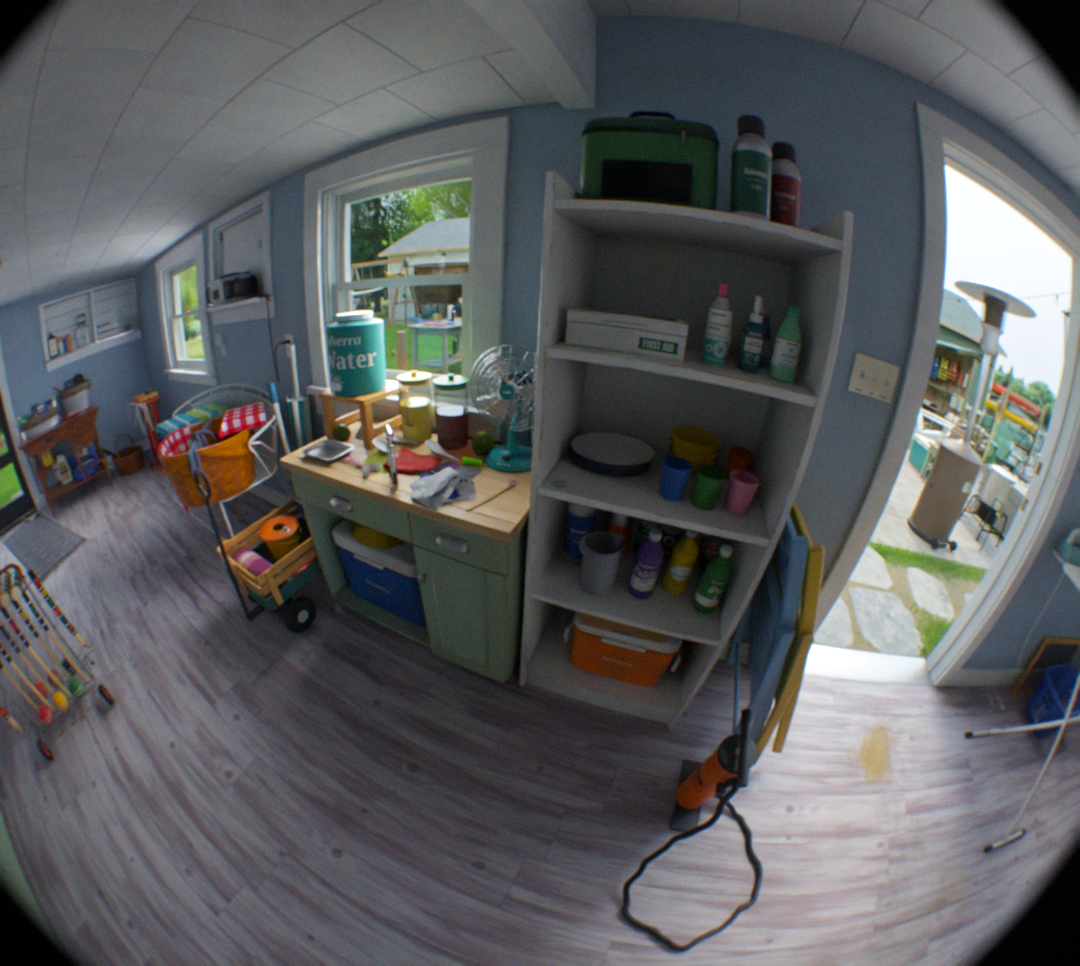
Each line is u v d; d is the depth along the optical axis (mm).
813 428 601
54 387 1582
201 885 365
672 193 610
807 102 523
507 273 1099
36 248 600
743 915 447
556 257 699
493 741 1072
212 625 1302
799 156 623
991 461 3293
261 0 203
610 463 967
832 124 524
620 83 707
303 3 260
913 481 2993
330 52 457
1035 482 578
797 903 416
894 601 1501
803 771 841
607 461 978
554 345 785
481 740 1073
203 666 1104
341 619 1487
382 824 763
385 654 1357
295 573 1390
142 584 1386
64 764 391
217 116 558
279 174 1160
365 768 924
